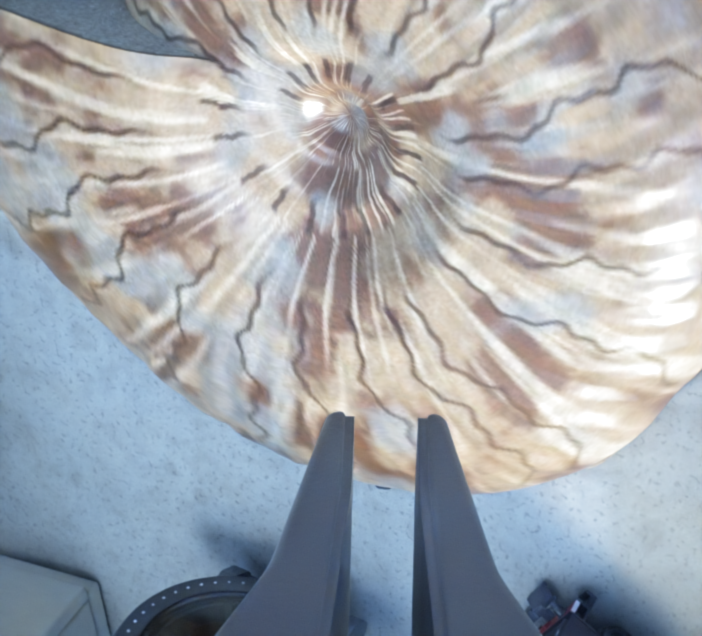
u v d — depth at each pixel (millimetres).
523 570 336
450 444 205
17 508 393
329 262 294
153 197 301
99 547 388
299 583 184
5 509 395
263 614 180
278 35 275
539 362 285
